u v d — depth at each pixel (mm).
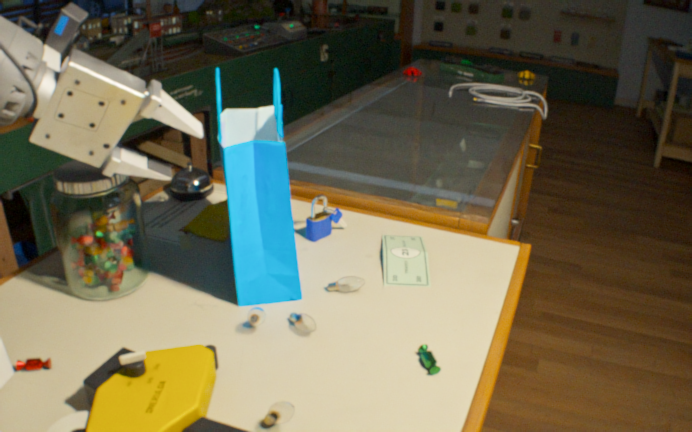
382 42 5110
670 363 1960
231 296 732
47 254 804
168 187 1057
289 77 3599
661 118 4681
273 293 719
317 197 858
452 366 619
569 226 3051
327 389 580
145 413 478
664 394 1803
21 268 762
